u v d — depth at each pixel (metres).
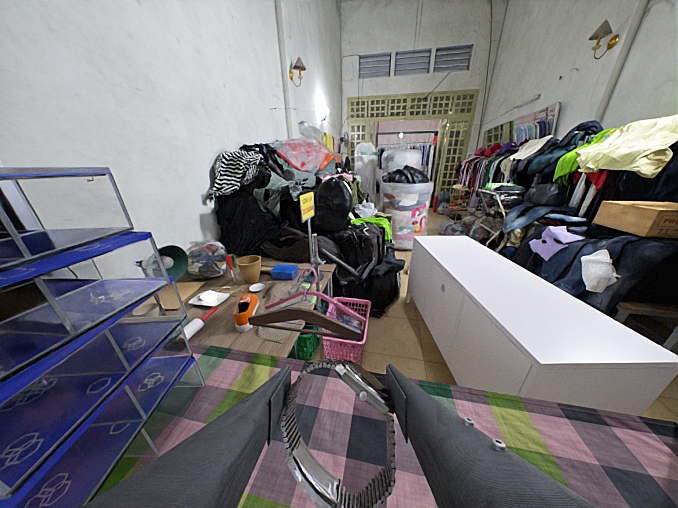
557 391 0.652
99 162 1.058
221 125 1.792
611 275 1.273
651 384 0.644
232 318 1.075
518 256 1.913
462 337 1.009
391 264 1.691
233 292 1.290
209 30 1.615
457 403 0.263
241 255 1.794
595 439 0.228
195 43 1.511
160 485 0.053
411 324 1.677
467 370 0.969
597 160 1.677
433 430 0.076
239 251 1.801
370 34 5.071
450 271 1.135
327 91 4.502
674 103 1.687
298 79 3.134
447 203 5.731
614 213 1.410
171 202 1.424
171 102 1.378
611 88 2.164
